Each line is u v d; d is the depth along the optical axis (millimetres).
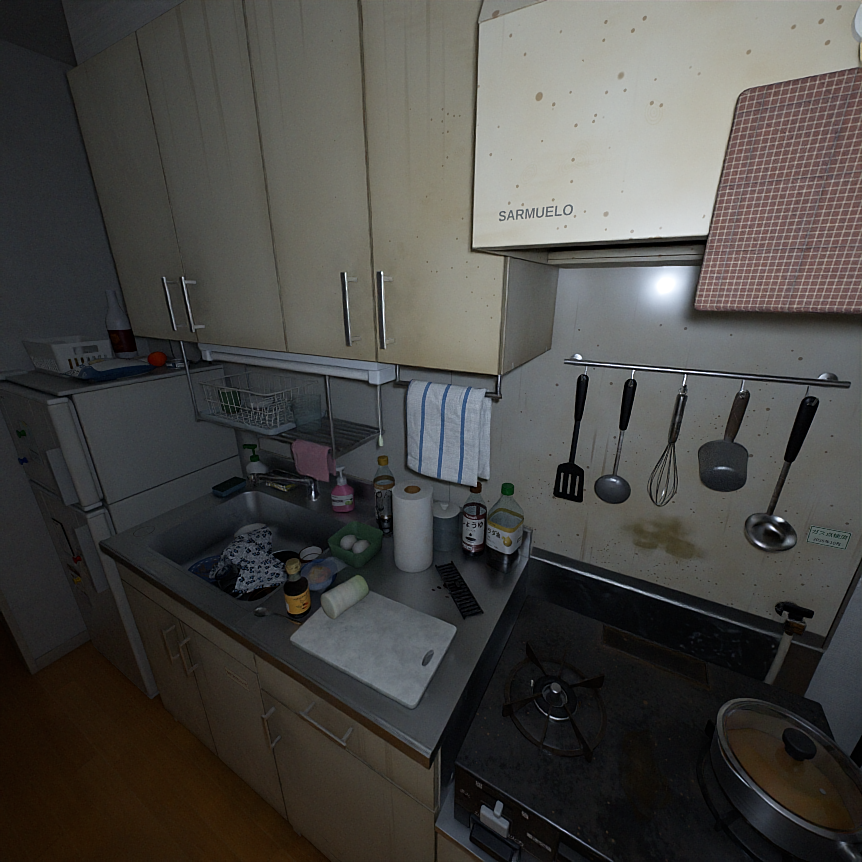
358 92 606
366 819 873
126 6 833
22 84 1379
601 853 557
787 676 868
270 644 842
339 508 1334
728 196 287
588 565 1037
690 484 864
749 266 293
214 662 1054
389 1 545
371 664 783
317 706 830
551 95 360
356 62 594
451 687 751
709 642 932
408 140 589
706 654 944
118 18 855
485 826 675
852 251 264
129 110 882
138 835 1179
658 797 619
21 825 1201
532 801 614
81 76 932
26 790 1285
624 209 358
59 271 1542
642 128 335
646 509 927
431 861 781
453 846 723
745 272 295
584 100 349
